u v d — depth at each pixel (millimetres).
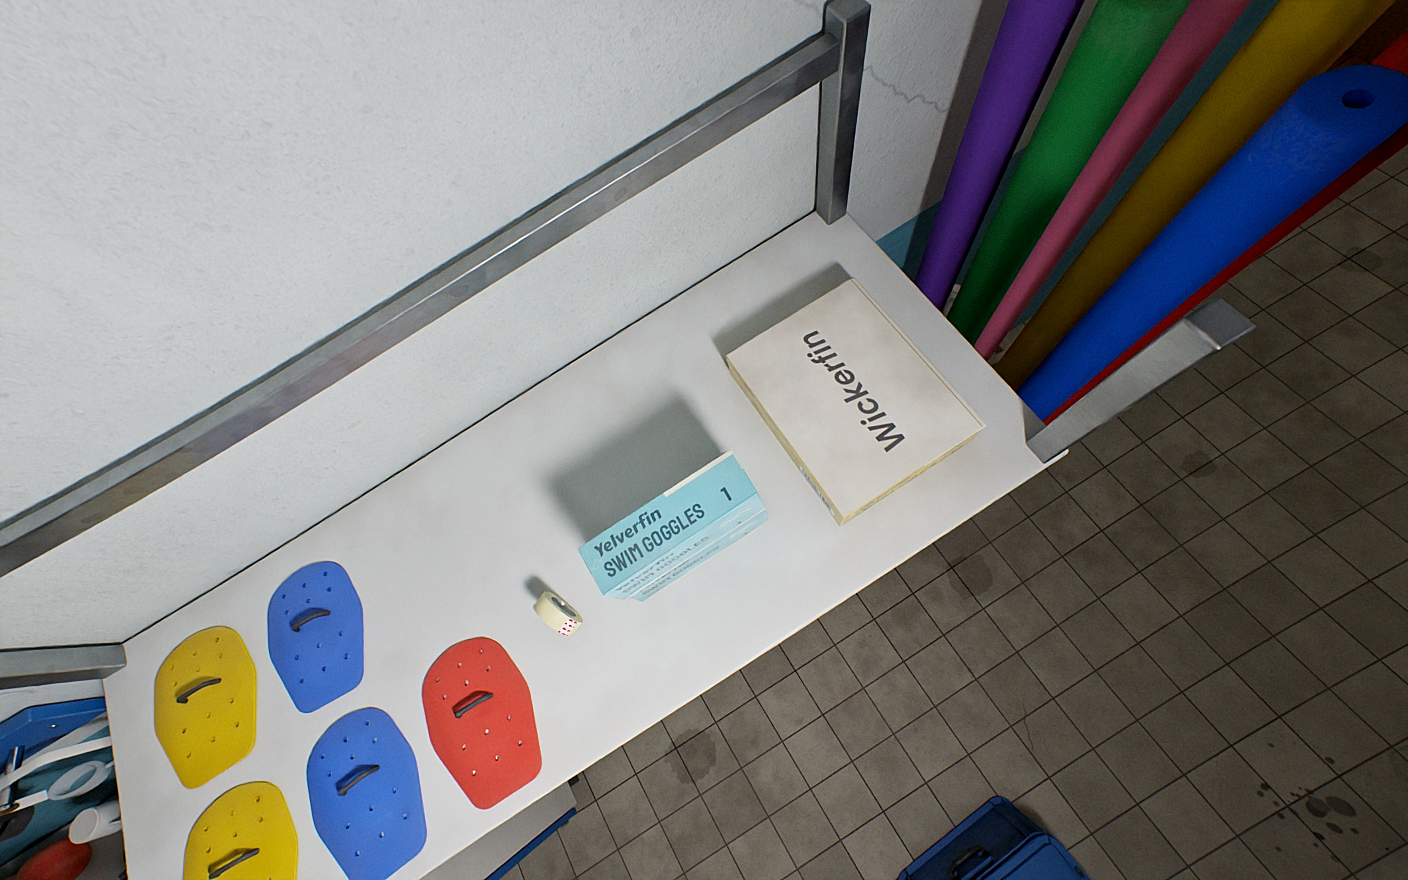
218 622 722
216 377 500
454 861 1144
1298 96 424
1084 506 1792
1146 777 1564
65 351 424
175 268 414
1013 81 597
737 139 598
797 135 641
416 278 526
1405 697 1544
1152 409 1848
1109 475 1808
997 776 1614
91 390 456
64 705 779
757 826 1670
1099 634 1680
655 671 620
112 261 392
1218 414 1813
